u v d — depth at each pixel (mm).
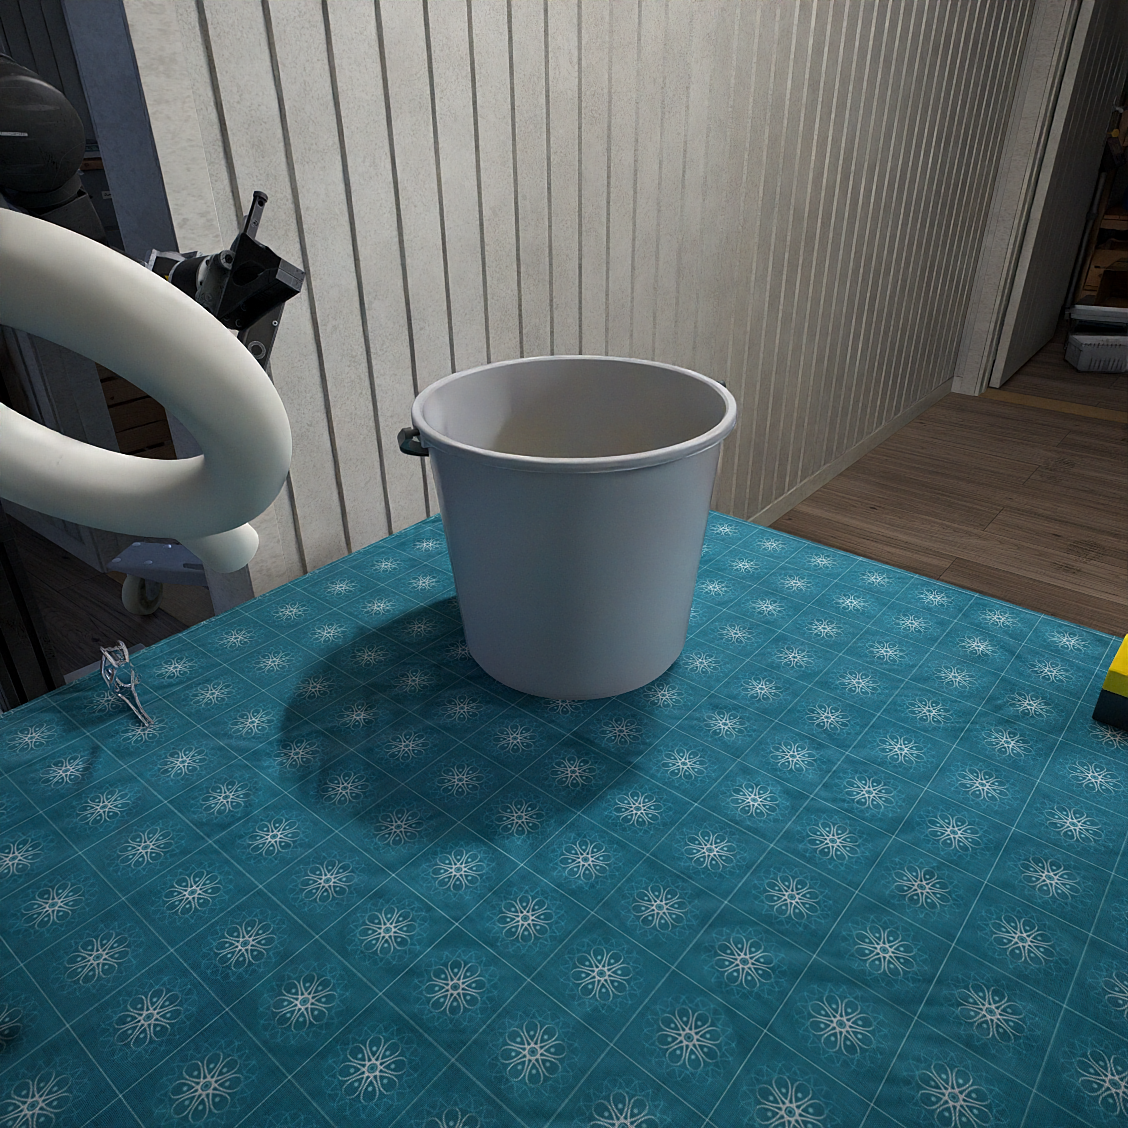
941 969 551
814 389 2654
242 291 776
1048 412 3524
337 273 1235
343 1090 489
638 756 722
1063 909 589
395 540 1061
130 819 668
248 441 402
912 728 749
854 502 2818
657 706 778
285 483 1280
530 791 688
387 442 1399
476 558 734
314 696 796
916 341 3245
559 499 665
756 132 1969
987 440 3271
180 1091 491
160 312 356
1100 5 3186
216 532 480
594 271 1673
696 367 2075
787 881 610
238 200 1097
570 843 641
